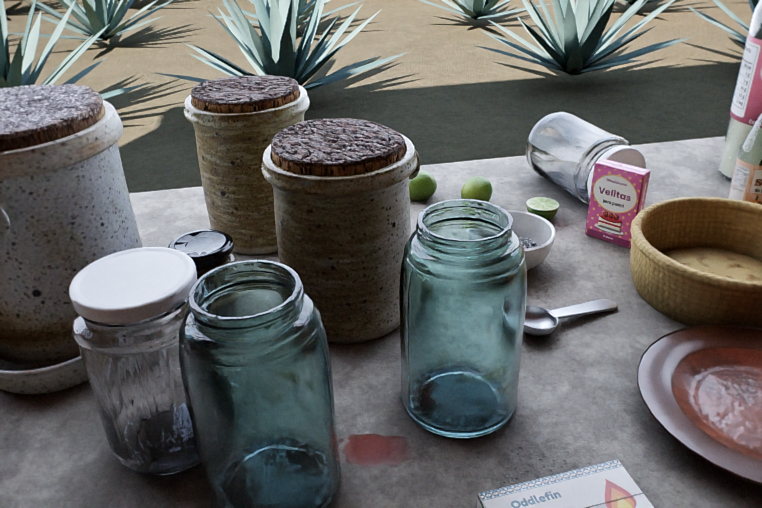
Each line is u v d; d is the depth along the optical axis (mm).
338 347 649
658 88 4419
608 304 690
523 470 510
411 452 529
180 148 3710
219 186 771
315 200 574
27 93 621
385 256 615
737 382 576
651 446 527
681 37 5671
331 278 611
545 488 467
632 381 594
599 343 642
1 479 518
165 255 493
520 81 4660
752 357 597
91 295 448
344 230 587
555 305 700
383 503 487
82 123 569
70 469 525
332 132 627
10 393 605
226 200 776
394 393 590
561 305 699
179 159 3566
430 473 510
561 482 471
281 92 745
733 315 628
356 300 624
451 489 497
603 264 768
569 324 670
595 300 695
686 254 759
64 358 628
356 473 512
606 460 516
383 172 569
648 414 558
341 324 637
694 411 545
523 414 562
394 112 4148
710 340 611
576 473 478
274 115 729
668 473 503
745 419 538
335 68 5121
